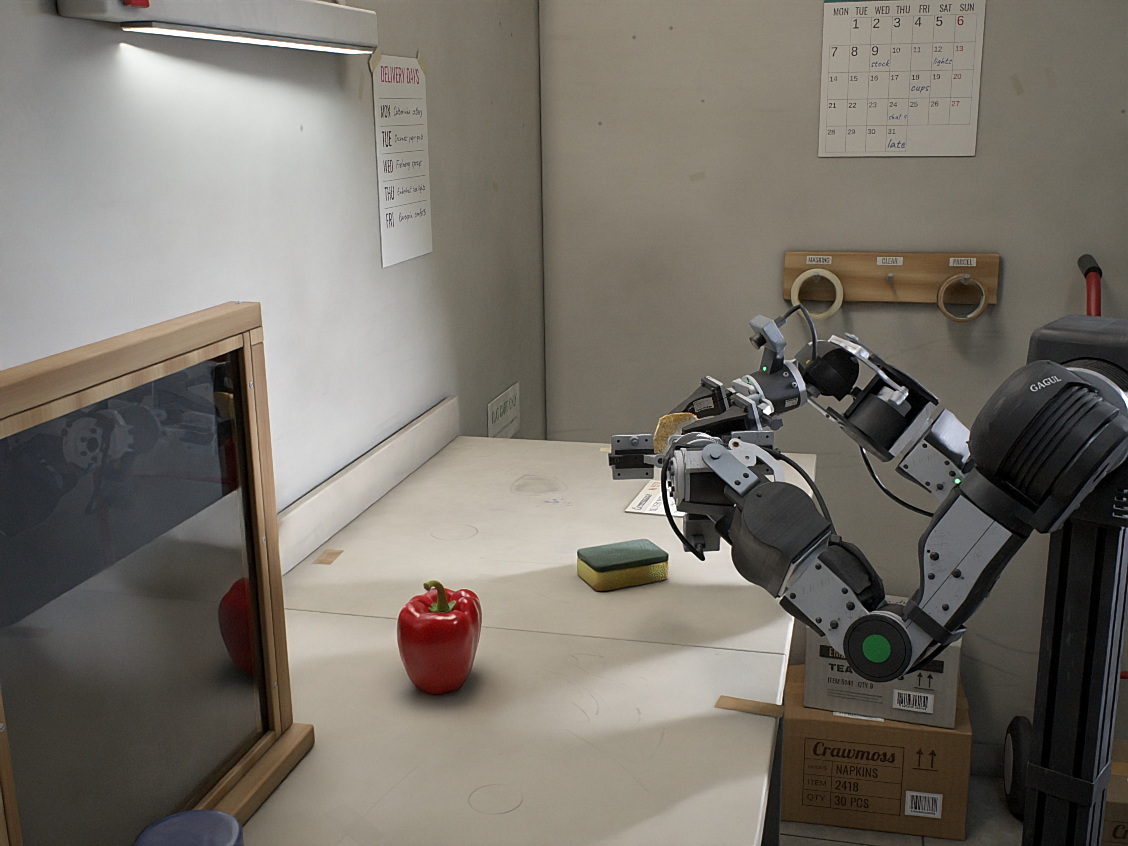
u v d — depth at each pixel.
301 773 1.012
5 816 0.695
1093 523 1.097
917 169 2.392
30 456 0.735
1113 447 0.925
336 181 1.584
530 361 2.566
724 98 2.448
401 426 1.853
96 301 1.098
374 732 1.077
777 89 2.418
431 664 1.122
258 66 1.368
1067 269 2.370
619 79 2.489
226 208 1.314
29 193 1.003
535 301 2.582
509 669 1.195
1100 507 1.045
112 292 1.121
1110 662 1.133
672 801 0.962
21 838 0.708
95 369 0.756
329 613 1.337
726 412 1.322
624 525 1.605
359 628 1.296
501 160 2.294
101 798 0.822
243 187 1.348
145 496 0.856
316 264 1.537
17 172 0.988
